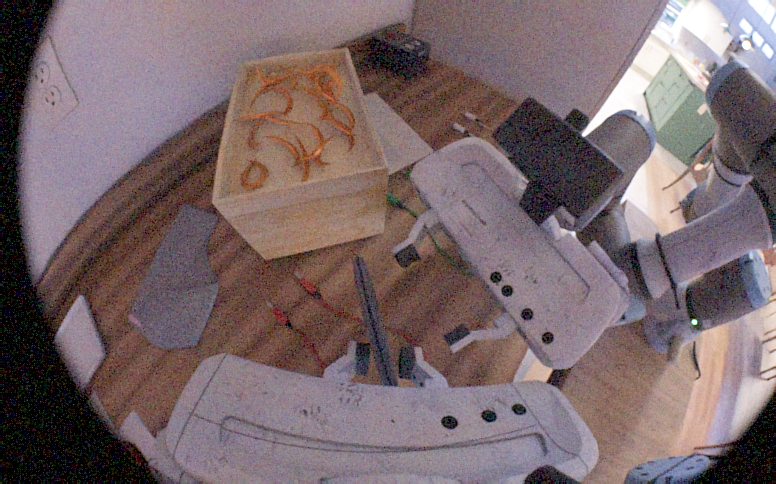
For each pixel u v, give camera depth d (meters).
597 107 0.579
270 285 0.286
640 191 1.845
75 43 0.103
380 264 0.335
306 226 0.275
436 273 0.341
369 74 0.605
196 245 0.283
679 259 0.154
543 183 0.117
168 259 0.257
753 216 0.103
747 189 0.114
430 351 0.276
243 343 0.232
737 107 0.131
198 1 0.243
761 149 0.105
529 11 0.533
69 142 0.141
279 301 0.276
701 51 3.274
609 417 0.213
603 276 0.150
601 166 0.104
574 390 0.242
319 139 0.269
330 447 0.066
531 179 0.140
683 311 0.249
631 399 0.227
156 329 0.195
